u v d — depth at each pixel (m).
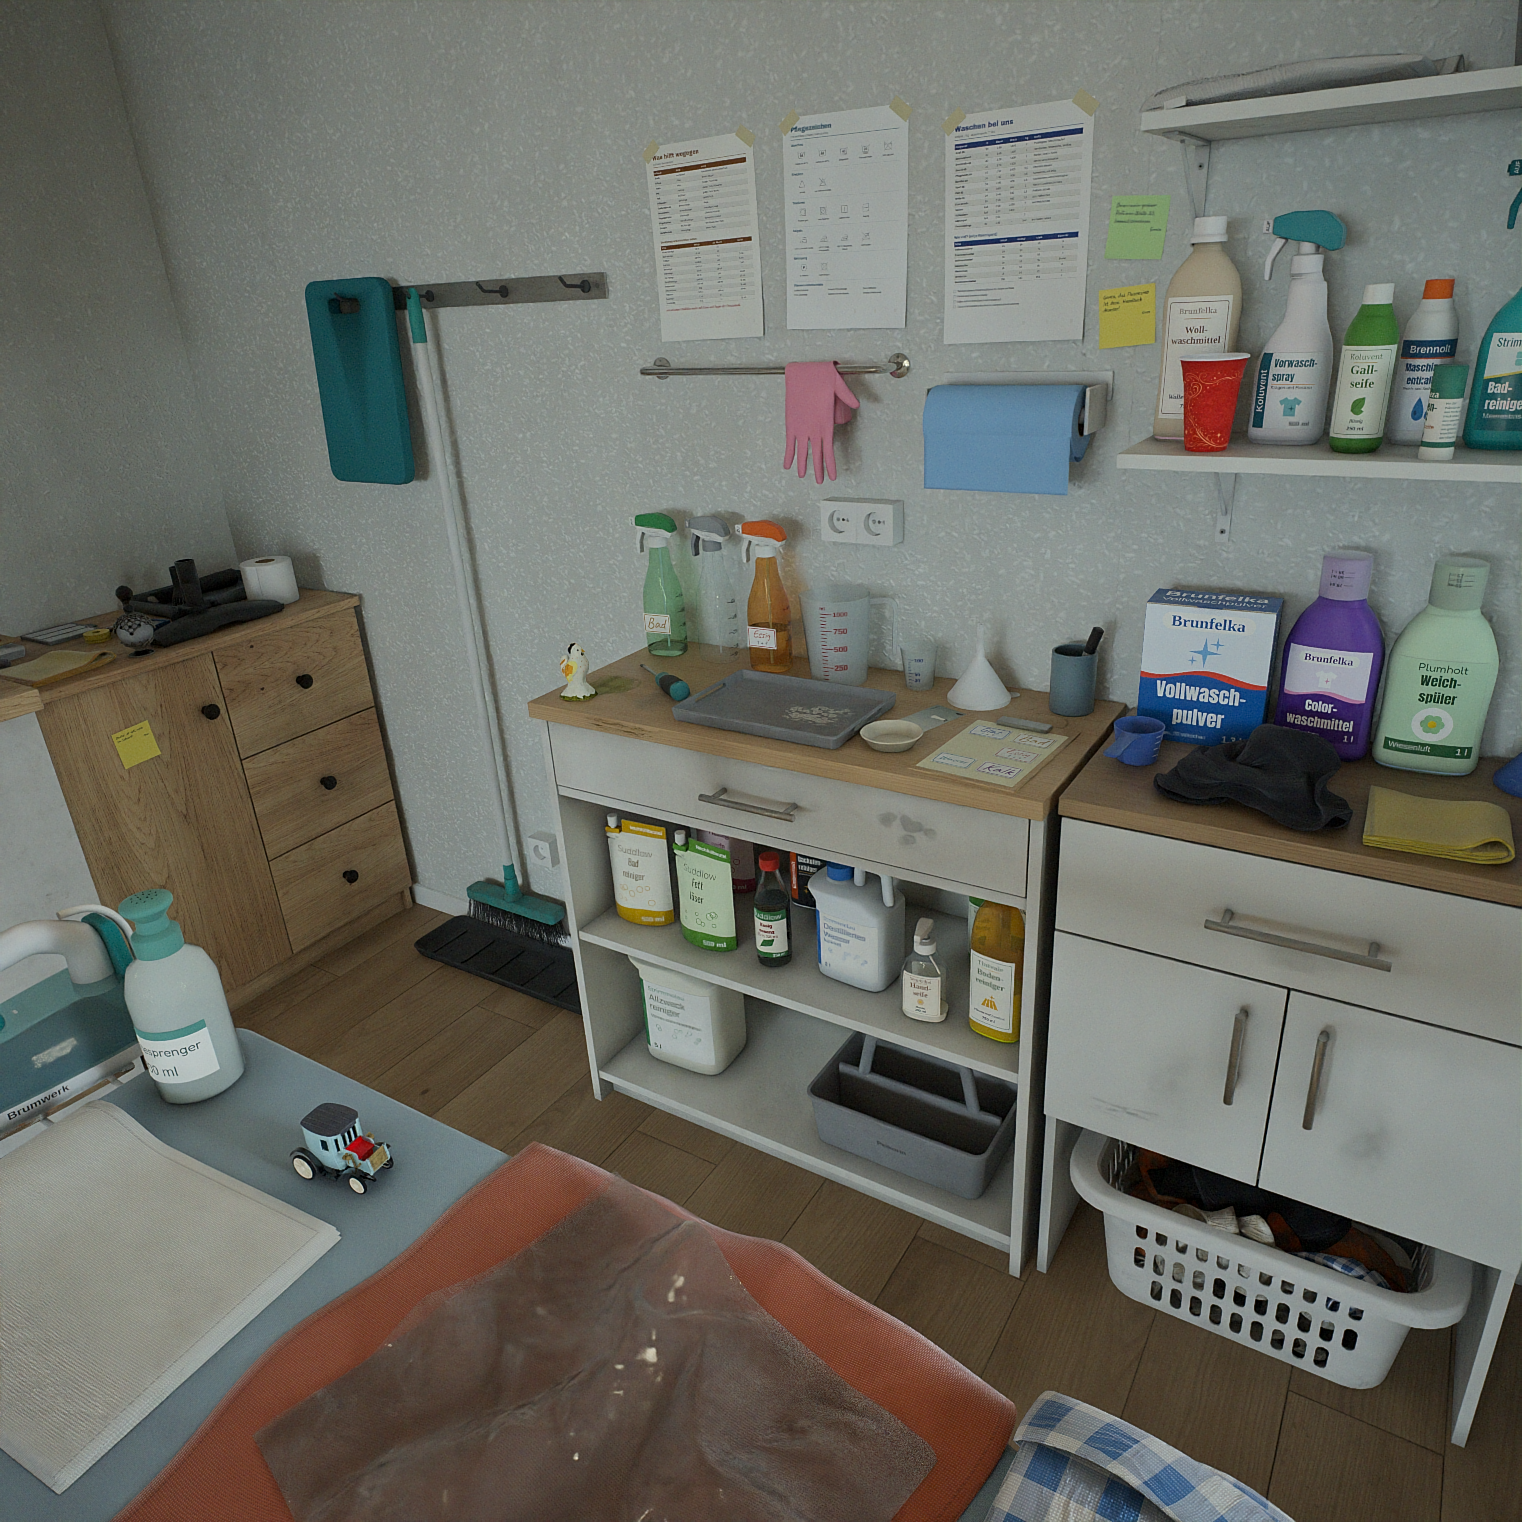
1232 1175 1.482
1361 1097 1.342
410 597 2.514
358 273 2.228
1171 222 1.428
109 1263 0.738
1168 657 1.511
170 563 2.677
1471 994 1.228
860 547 1.847
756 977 1.867
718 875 1.894
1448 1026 1.255
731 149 1.709
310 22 2.057
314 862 2.622
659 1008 2.116
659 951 1.956
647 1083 2.120
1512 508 1.347
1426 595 1.430
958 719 1.671
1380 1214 1.386
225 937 2.454
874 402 1.739
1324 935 1.292
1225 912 1.340
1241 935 1.301
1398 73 1.145
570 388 2.049
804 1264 0.711
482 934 2.784
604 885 2.079
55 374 2.392
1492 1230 1.316
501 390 2.141
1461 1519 1.387
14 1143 2.092
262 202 2.299
